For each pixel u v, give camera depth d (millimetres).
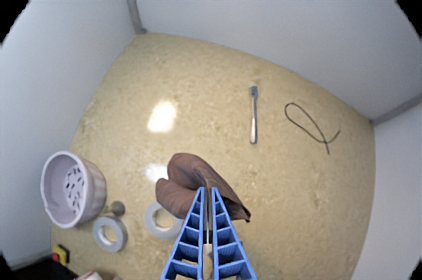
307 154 642
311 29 467
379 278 314
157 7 554
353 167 661
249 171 598
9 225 182
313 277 508
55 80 354
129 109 606
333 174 636
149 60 673
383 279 283
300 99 707
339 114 726
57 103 404
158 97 631
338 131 697
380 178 621
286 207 580
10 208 206
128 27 617
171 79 657
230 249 65
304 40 536
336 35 428
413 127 395
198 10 552
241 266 58
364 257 506
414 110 382
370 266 426
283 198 587
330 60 563
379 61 389
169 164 294
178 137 601
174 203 160
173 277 58
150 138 589
